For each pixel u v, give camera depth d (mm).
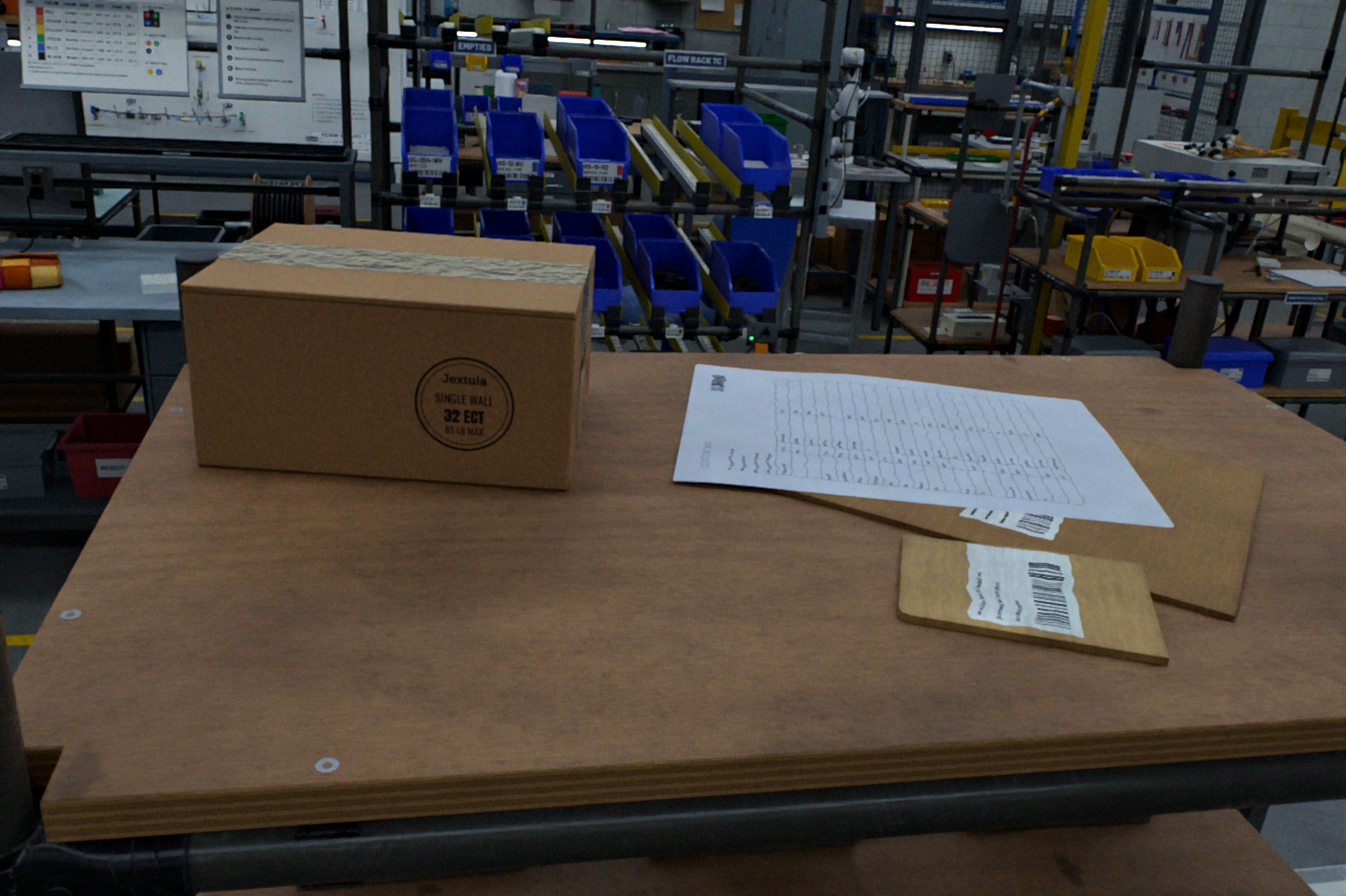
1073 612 550
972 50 11498
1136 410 838
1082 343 4037
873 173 6083
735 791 445
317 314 606
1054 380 889
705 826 446
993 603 553
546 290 639
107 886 401
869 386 833
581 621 520
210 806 403
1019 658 518
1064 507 663
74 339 3955
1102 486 695
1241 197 4132
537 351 612
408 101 3383
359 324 608
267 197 4044
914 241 7152
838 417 770
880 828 462
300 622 503
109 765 409
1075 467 719
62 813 393
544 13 10400
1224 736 484
